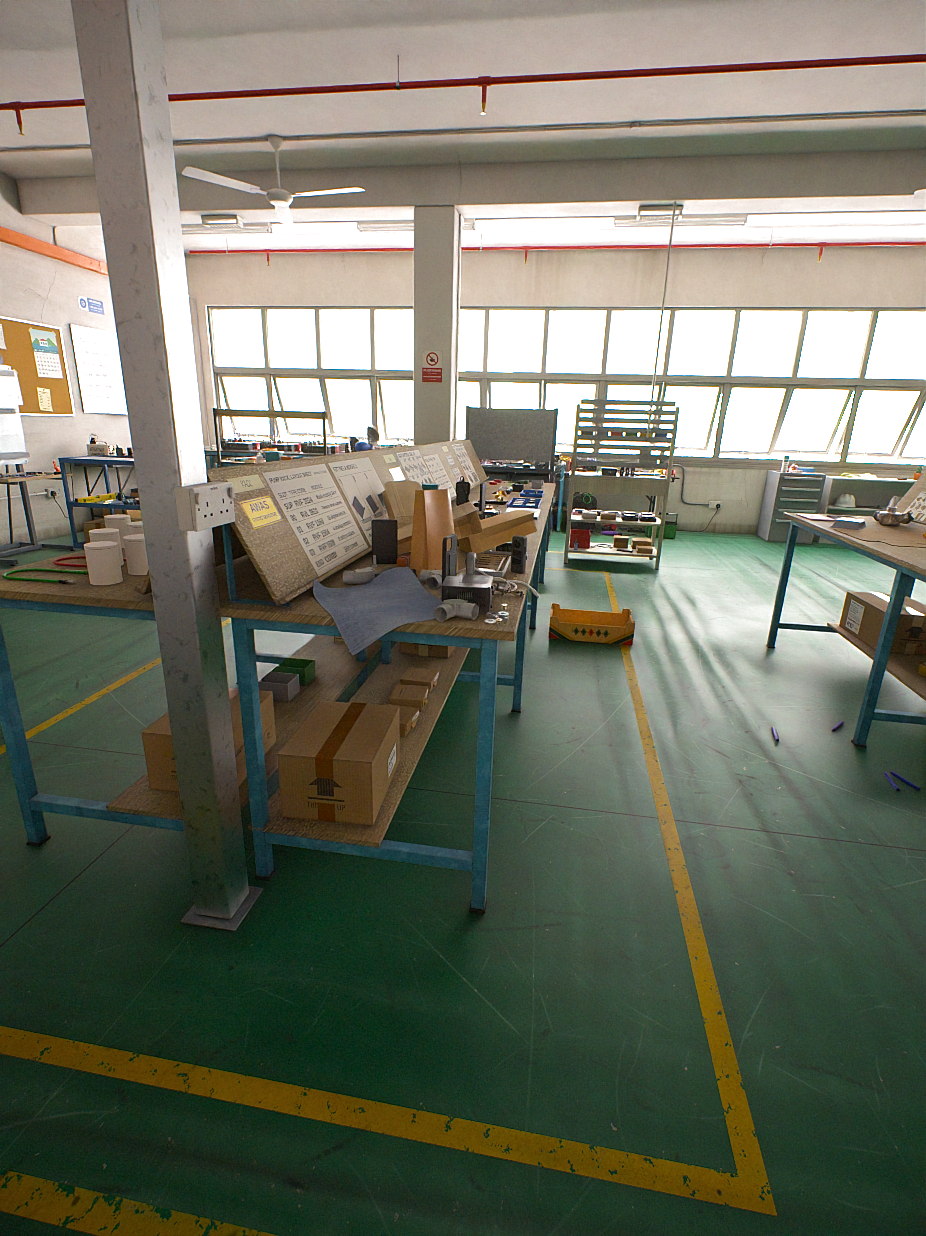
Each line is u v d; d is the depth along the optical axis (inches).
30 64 143.51
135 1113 44.11
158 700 107.86
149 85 40.79
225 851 58.74
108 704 105.81
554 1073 47.72
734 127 162.90
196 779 56.08
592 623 154.35
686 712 109.54
